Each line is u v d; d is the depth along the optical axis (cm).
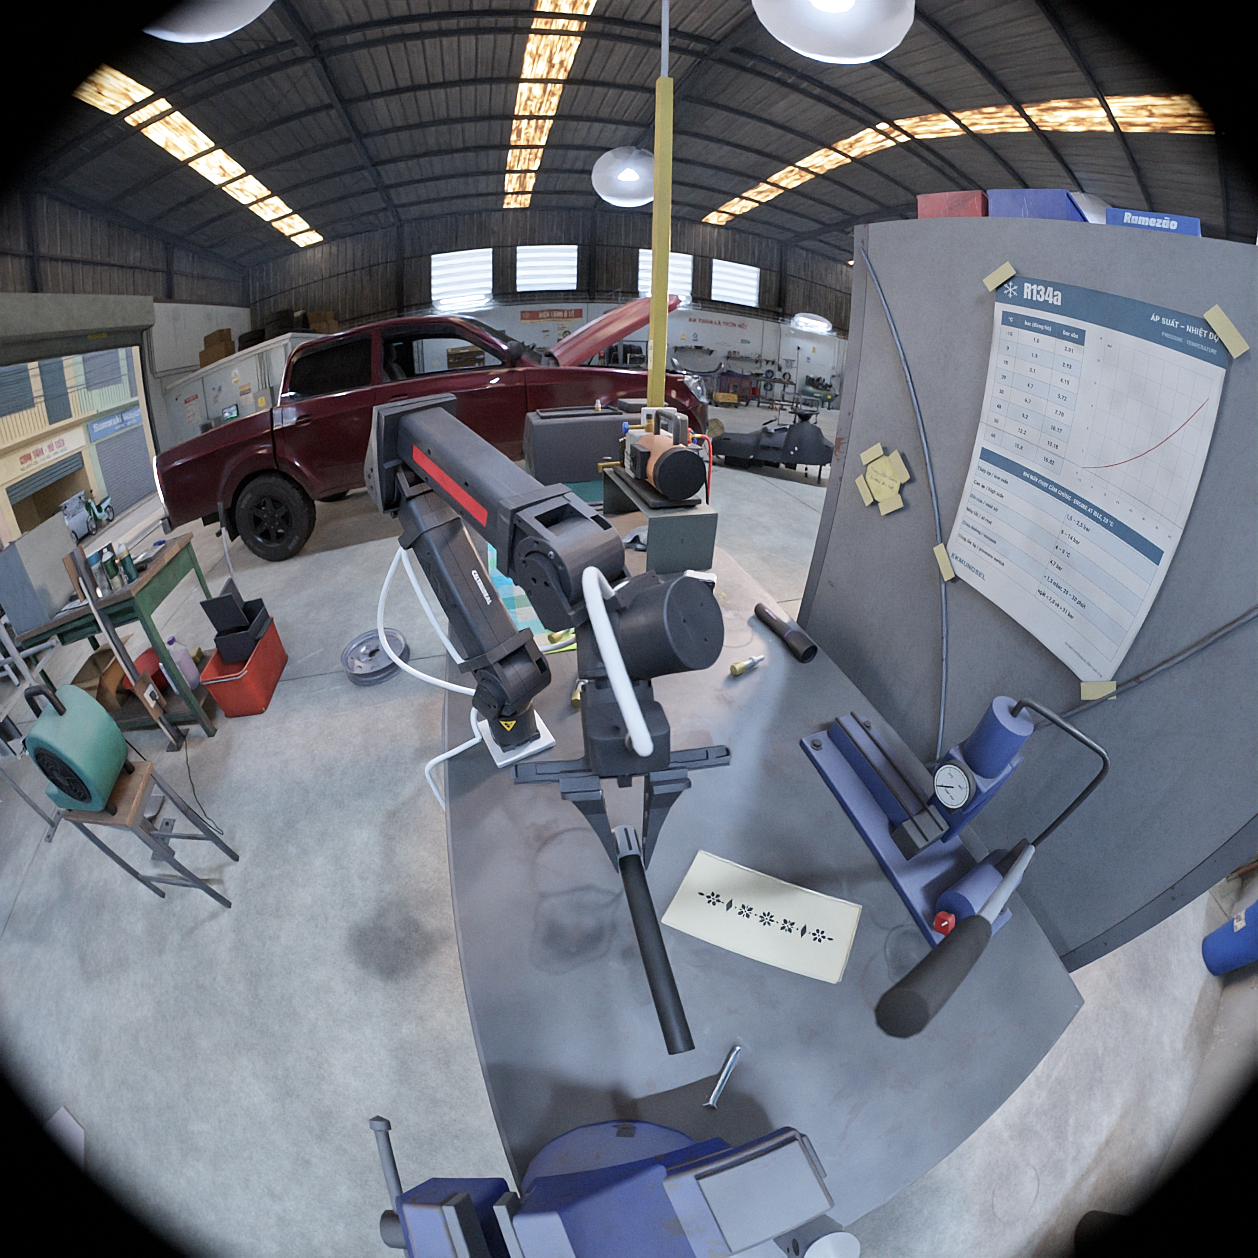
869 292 48.0
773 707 60.9
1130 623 23.5
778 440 449.2
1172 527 16.9
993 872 29.4
